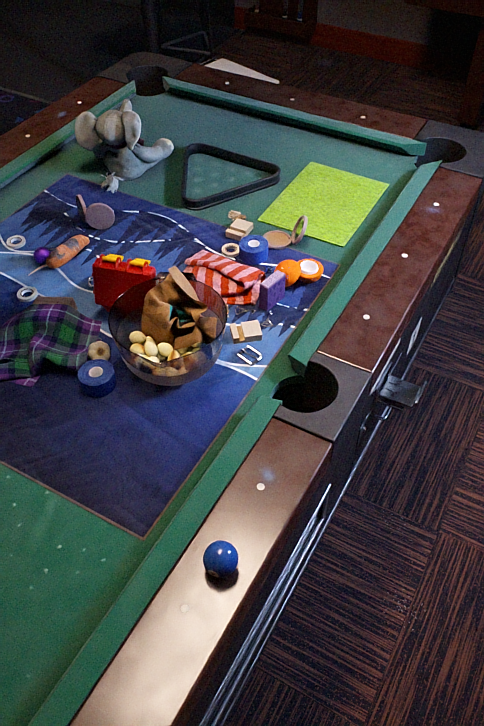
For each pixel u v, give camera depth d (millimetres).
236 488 1152
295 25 4211
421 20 3974
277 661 1723
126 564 1102
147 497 1188
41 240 1706
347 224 1745
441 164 1870
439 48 4024
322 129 2057
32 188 1873
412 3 3206
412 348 1966
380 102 3845
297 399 1539
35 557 1111
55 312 1448
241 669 1349
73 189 1867
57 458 1246
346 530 1979
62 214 1785
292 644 1753
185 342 1366
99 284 1434
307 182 1882
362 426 1608
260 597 1233
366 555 1924
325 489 1459
